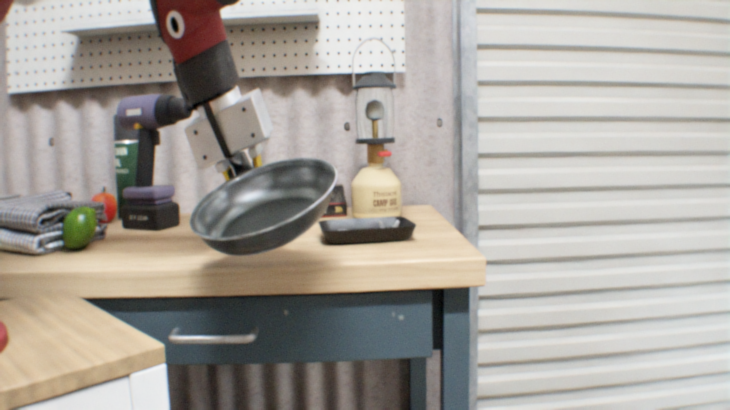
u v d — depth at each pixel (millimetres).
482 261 859
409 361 1452
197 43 809
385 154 1225
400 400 1501
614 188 1442
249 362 868
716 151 1443
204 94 831
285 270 846
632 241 1449
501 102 1401
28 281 828
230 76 844
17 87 1354
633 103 1417
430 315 875
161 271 837
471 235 1405
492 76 1394
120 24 1261
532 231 1444
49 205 946
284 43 1380
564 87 1416
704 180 1445
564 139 1417
